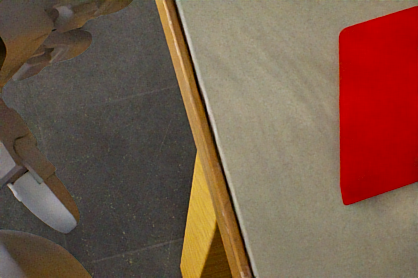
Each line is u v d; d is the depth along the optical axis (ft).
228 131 1.440
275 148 1.436
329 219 1.407
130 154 4.276
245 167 1.424
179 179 4.253
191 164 4.278
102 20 4.471
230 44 1.484
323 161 1.434
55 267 1.976
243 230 1.395
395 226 1.409
